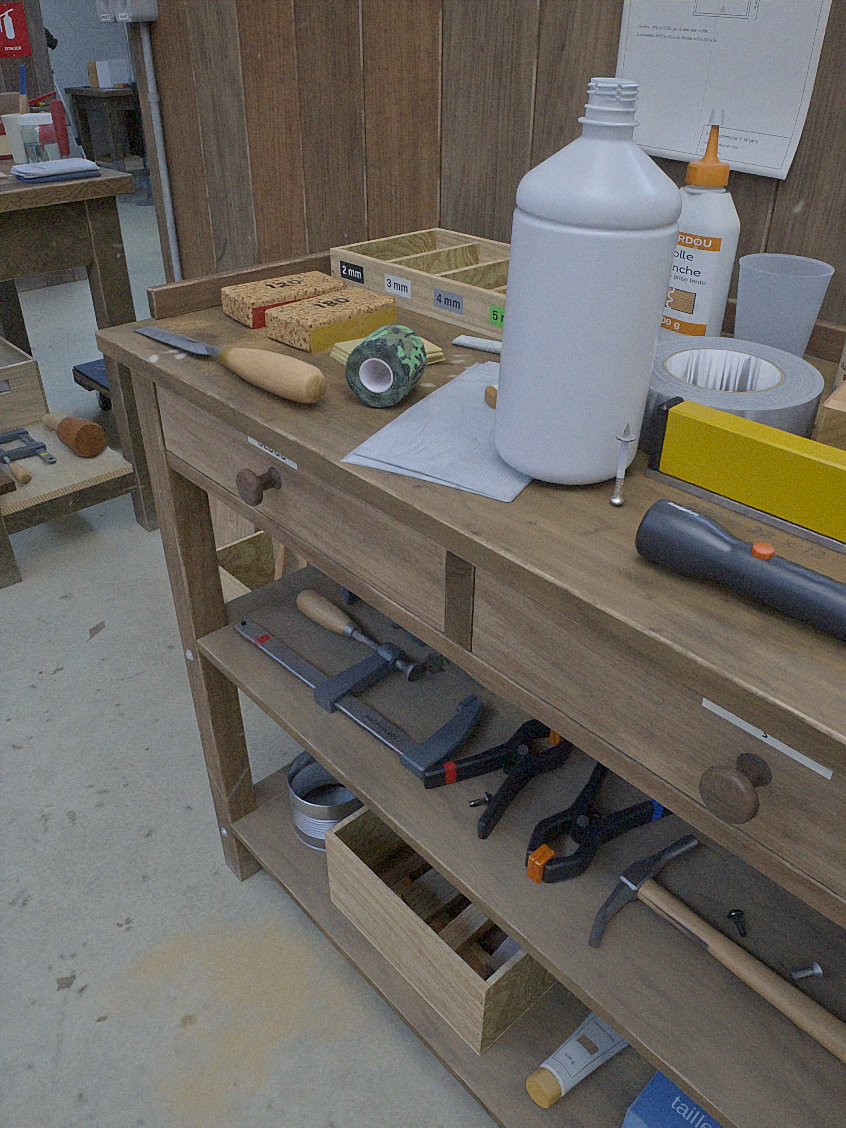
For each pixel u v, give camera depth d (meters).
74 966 1.104
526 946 0.658
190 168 1.508
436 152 1.058
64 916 1.167
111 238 1.689
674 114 0.808
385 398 0.634
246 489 0.671
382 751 0.823
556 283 0.460
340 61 1.124
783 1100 0.549
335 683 0.877
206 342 0.774
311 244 1.323
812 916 0.667
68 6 5.504
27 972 1.095
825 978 0.622
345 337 0.767
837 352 0.727
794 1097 0.551
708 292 0.723
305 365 0.629
